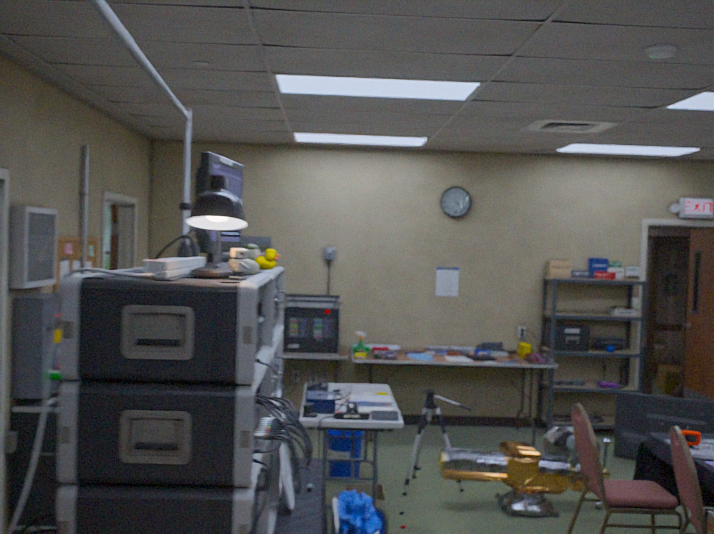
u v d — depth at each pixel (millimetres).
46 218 4692
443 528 5025
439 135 6756
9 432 4399
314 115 5896
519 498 5357
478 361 7207
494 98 4989
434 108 5422
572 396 7924
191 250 2277
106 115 6154
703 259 8718
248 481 1794
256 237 7749
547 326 7790
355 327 7819
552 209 7855
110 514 1787
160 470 1788
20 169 4485
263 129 6740
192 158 7705
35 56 4214
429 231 7816
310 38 3641
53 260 4824
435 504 5483
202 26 3500
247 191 7736
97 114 5918
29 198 4633
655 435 4521
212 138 7473
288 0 3079
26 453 4446
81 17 3415
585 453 4397
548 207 7853
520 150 7619
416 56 3935
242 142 7702
